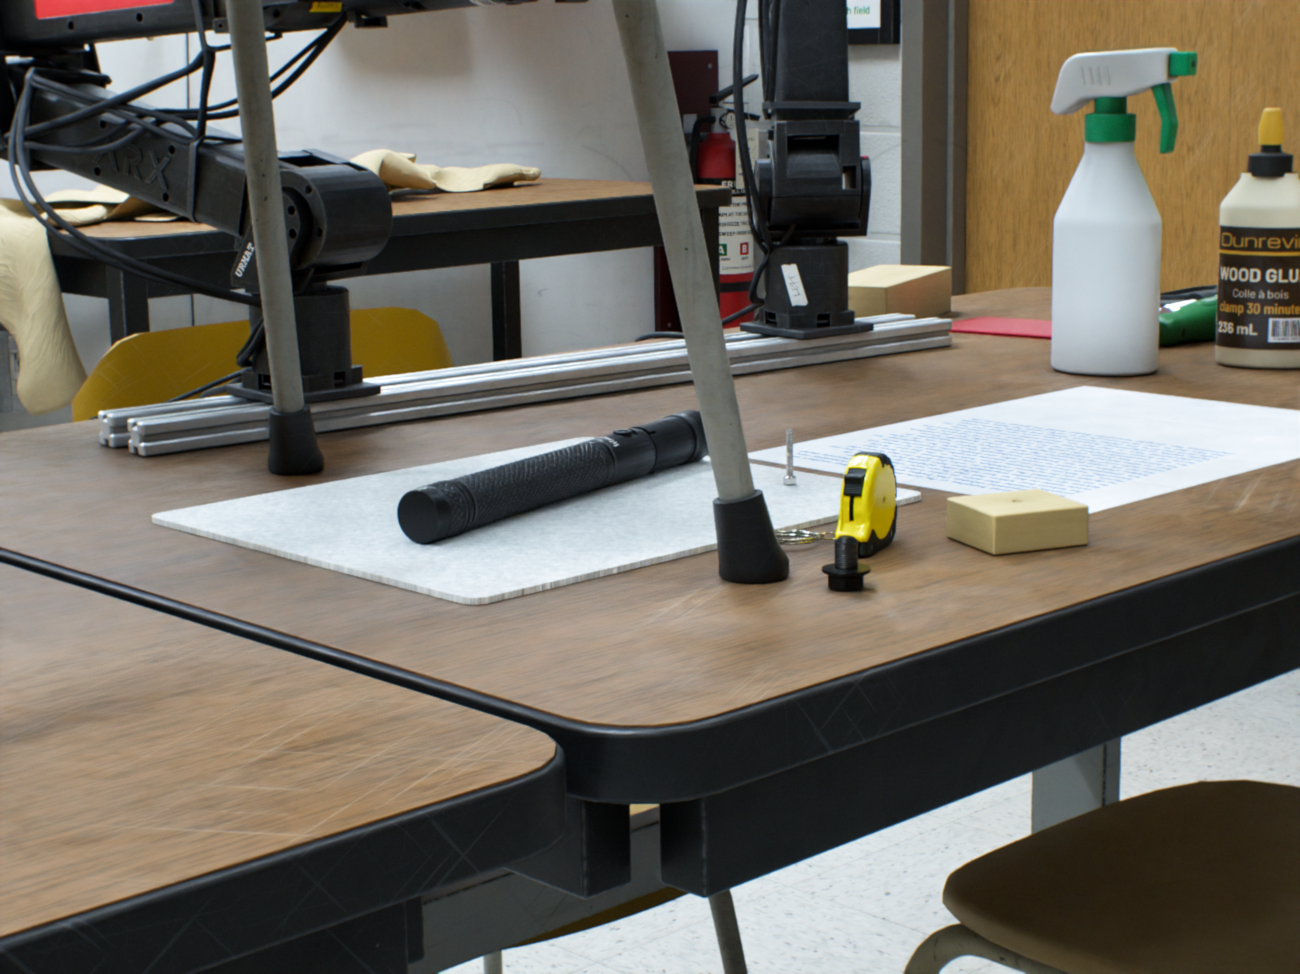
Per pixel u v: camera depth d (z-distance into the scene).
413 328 1.905
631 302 4.289
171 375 1.767
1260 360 1.552
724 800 0.836
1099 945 1.370
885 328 1.650
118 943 0.620
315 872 0.665
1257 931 1.397
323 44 1.347
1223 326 1.565
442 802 0.700
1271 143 1.533
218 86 3.591
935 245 4.176
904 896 2.584
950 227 4.184
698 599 0.943
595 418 1.400
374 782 0.717
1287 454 1.241
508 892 1.437
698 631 0.892
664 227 0.945
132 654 0.873
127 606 0.948
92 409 1.716
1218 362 1.575
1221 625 1.066
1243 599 1.014
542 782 0.727
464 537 1.055
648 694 0.808
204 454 1.300
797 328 1.608
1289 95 3.690
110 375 1.721
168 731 0.774
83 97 1.382
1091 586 0.954
